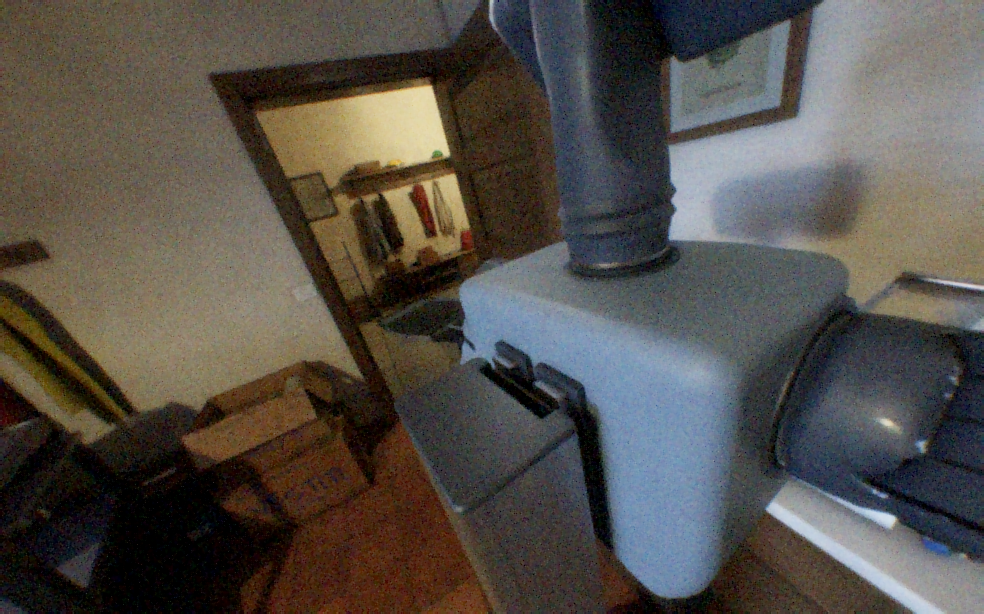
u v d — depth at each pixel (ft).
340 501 5.811
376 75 5.424
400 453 6.618
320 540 5.250
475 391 0.707
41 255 4.417
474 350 1.355
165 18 4.294
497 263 1.251
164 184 4.766
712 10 0.513
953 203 1.763
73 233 4.524
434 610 3.999
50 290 4.595
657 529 0.593
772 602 1.764
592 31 0.505
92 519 3.776
